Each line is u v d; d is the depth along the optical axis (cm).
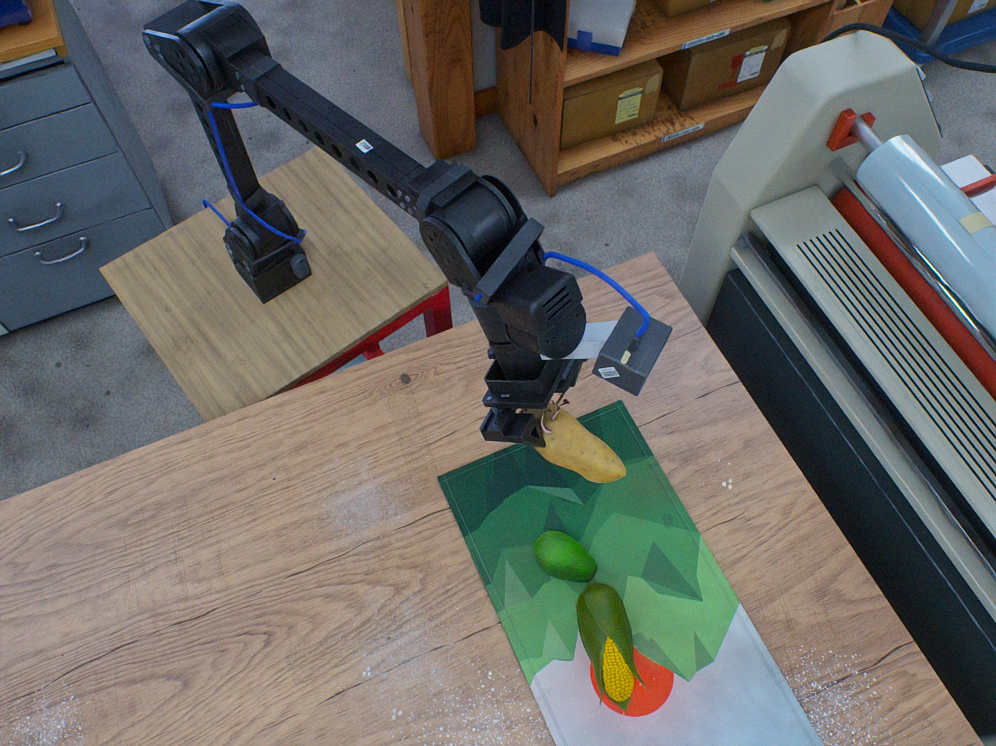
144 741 101.7
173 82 282.6
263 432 122.0
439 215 71.5
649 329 74.8
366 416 123.2
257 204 120.5
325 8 300.8
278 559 112.7
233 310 138.1
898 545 122.6
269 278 135.3
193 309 138.3
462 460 119.7
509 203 74.5
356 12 299.7
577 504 116.1
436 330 150.9
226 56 86.4
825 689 104.3
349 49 290.1
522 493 116.9
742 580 111.1
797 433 138.2
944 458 106.4
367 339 138.0
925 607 121.9
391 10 300.1
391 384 125.8
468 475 118.2
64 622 108.7
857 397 120.5
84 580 111.4
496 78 261.9
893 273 125.9
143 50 290.5
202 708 103.5
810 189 128.3
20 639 107.6
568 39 222.2
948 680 123.2
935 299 121.1
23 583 111.2
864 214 128.8
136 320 137.3
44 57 168.5
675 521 114.8
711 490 117.3
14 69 169.9
